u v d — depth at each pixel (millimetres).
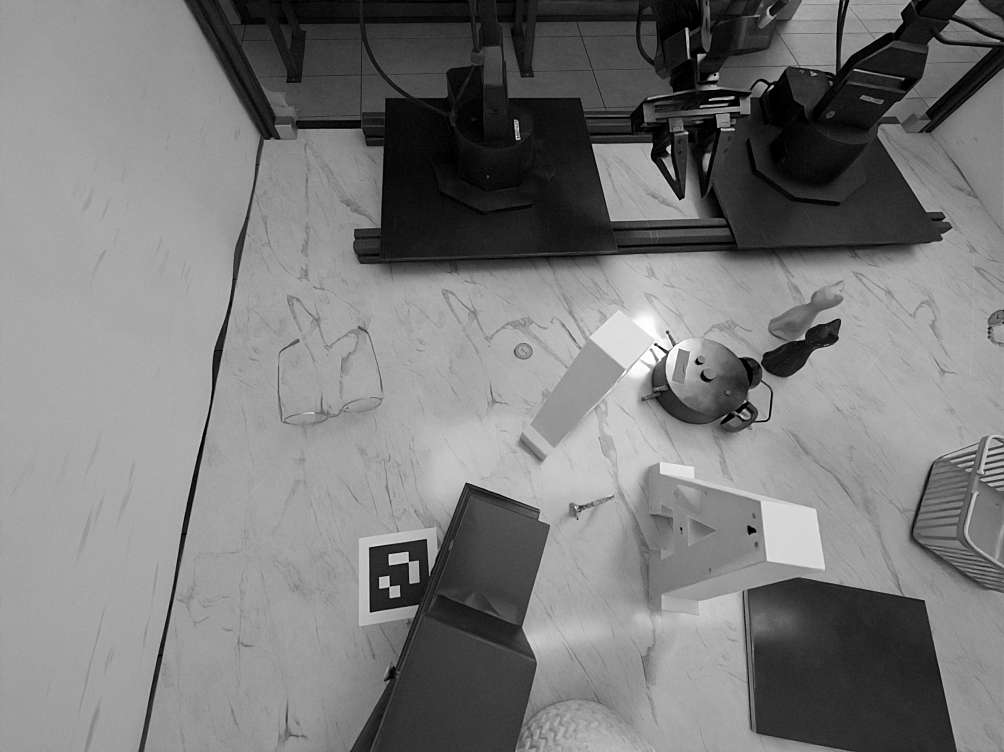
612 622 460
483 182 616
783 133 679
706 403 517
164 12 502
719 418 564
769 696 432
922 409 587
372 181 699
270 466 505
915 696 440
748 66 2087
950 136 804
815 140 628
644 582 478
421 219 613
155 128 473
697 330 618
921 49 530
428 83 1891
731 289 652
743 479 532
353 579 462
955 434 575
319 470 507
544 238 612
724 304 640
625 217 699
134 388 415
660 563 454
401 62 1940
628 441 544
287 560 466
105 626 368
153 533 431
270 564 463
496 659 263
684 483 427
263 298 597
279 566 463
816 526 299
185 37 539
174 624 436
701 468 535
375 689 424
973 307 665
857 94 586
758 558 297
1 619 290
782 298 651
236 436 517
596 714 377
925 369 614
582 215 634
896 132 831
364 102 1816
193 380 506
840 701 434
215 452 508
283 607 448
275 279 611
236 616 442
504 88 525
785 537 295
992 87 736
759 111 759
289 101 1791
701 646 456
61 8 366
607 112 743
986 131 752
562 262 654
